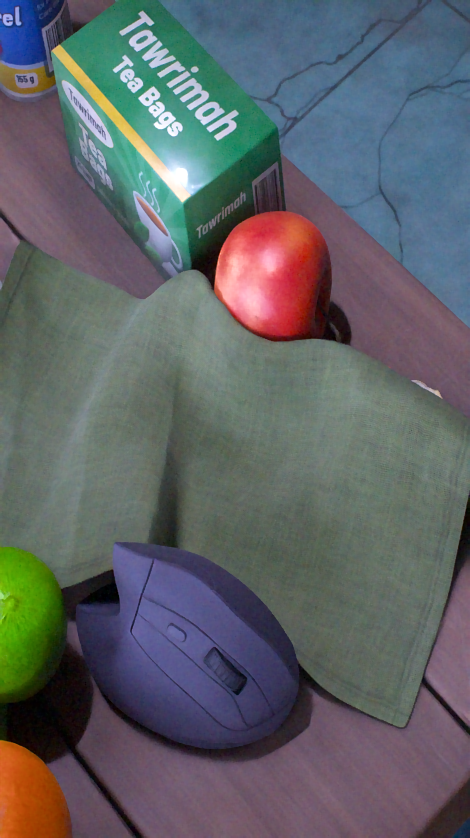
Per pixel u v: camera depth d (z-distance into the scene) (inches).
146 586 31.00
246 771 31.92
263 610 31.54
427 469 33.51
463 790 31.41
